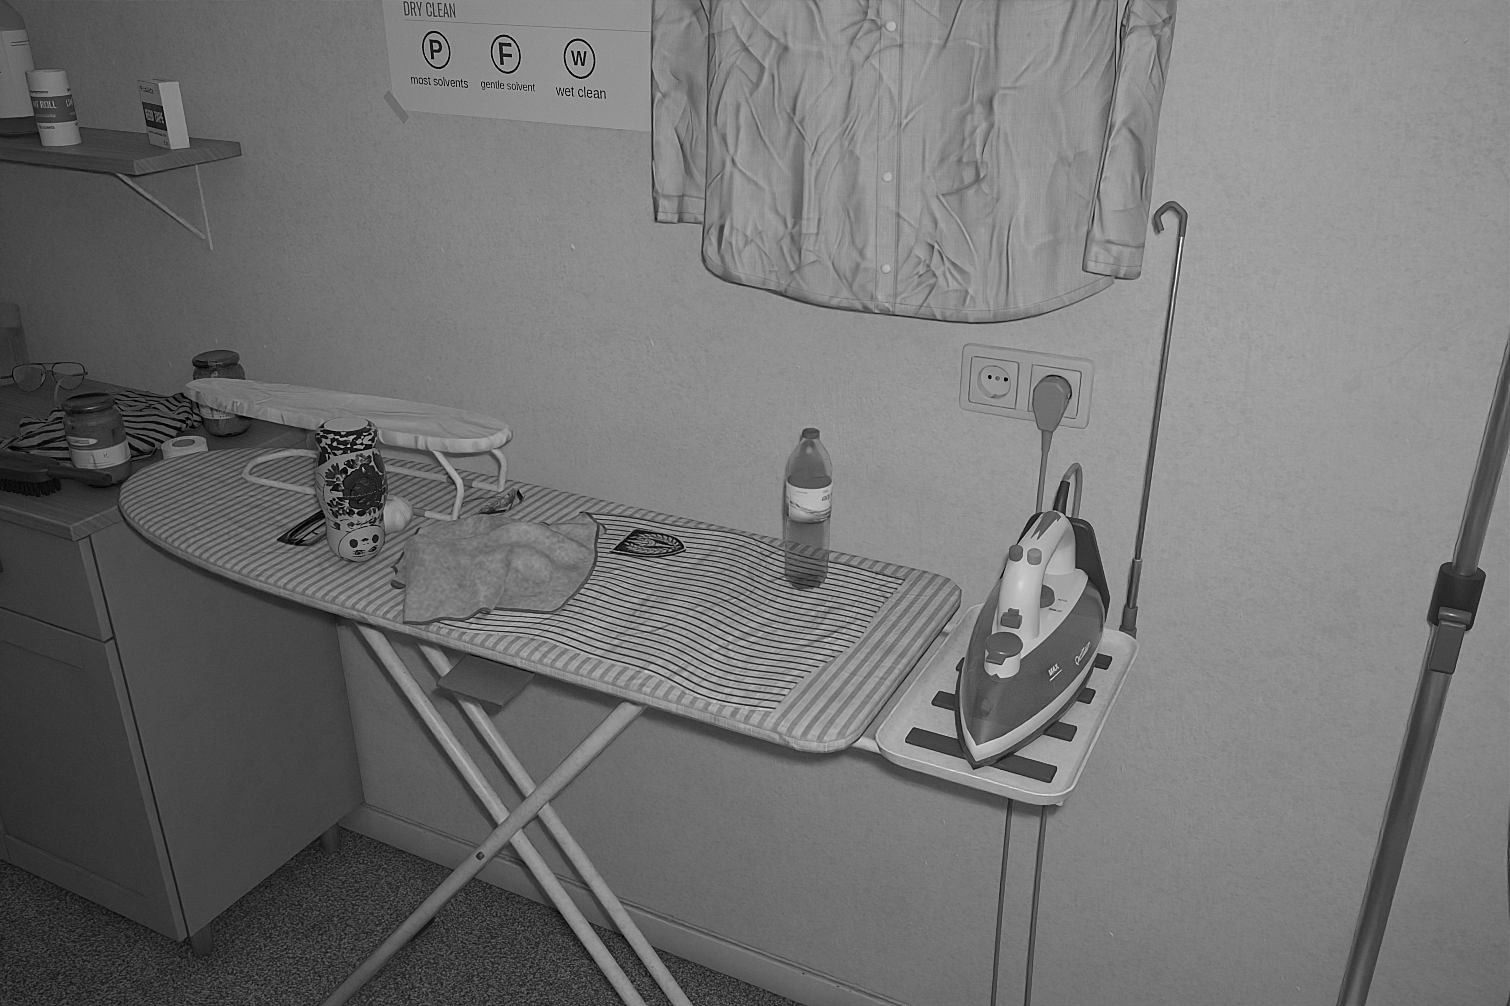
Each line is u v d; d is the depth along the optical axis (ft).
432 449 4.995
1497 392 3.689
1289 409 4.374
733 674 4.044
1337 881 4.961
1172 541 4.746
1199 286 4.357
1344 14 3.864
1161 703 5.019
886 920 6.127
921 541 5.242
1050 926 5.687
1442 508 4.268
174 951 6.916
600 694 6.440
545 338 5.740
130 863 6.520
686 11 4.632
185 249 6.603
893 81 4.219
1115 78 4.026
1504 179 3.835
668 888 6.757
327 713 7.198
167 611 6.076
